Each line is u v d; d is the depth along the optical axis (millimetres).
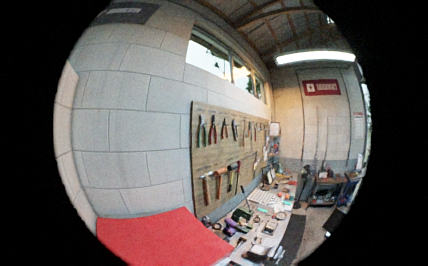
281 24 929
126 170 333
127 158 346
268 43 1578
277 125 1679
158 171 456
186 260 104
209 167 686
